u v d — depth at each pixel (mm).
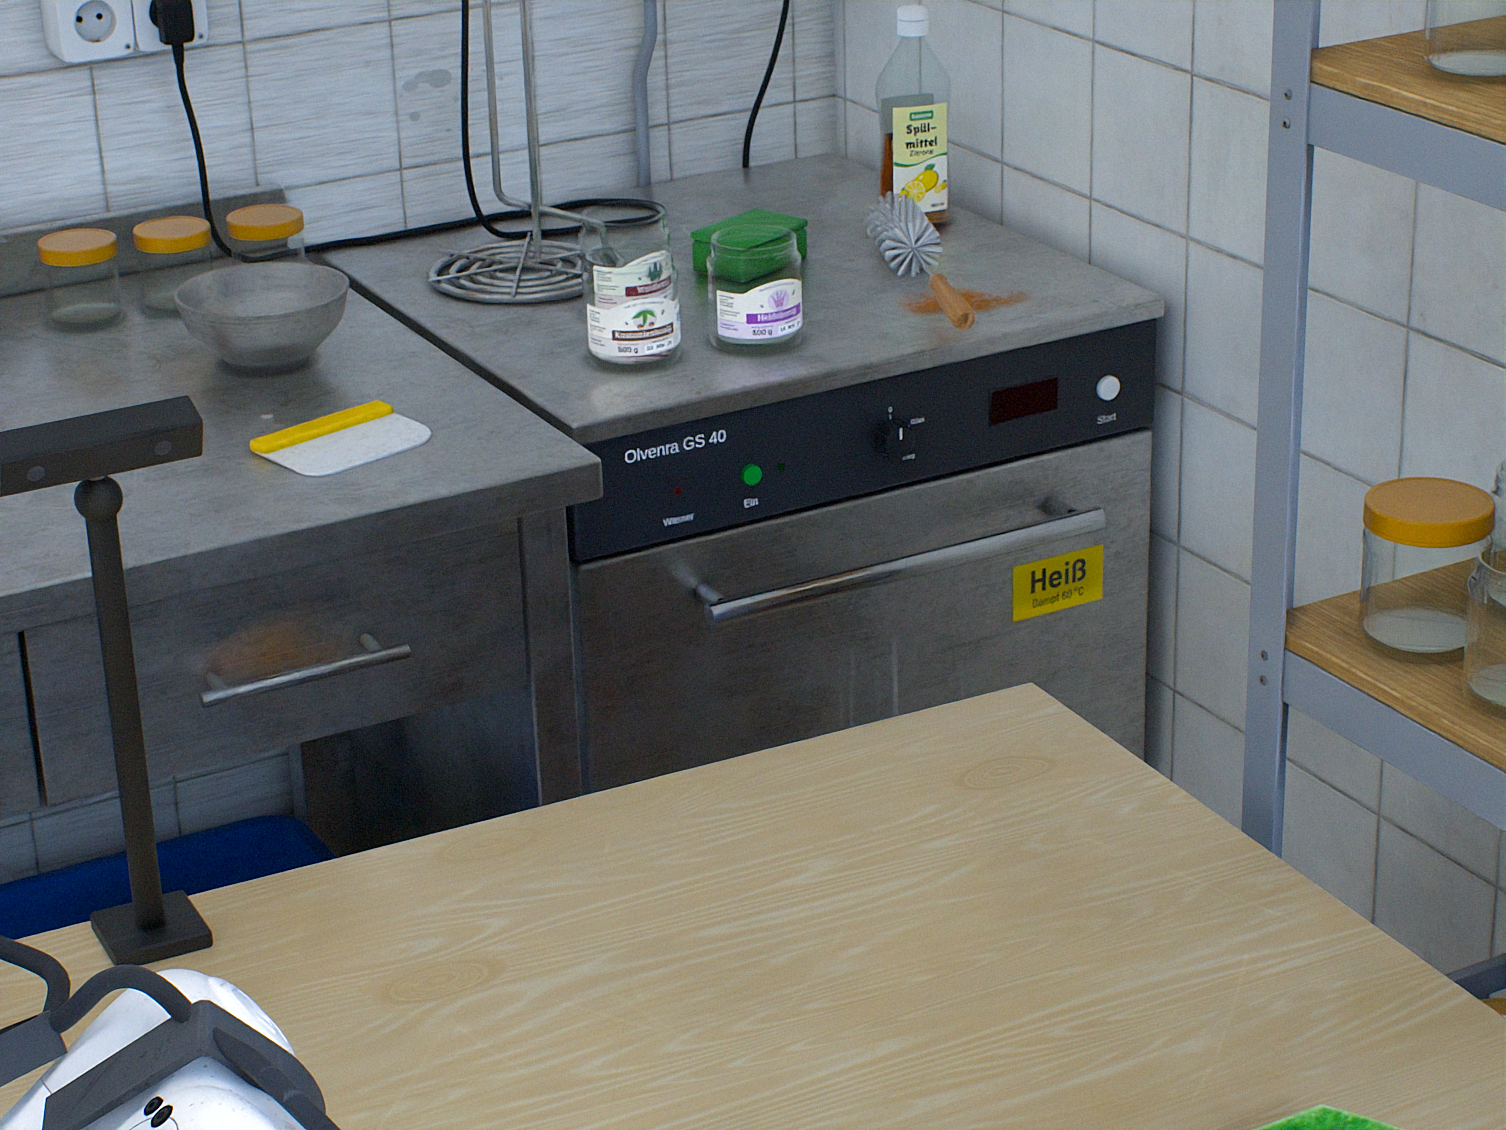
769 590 2573
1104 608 2833
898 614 2716
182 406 1749
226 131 2903
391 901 1894
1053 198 2900
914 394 2641
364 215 3003
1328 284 2560
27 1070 954
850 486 2641
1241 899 1865
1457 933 2596
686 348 2638
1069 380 2721
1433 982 1770
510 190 3073
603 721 2597
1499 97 1756
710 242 2808
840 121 3228
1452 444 2463
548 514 2430
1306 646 1975
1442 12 2363
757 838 1955
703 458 2556
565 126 3080
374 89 2964
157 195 2891
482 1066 1717
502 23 3007
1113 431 2766
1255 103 2594
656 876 1913
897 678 2740
